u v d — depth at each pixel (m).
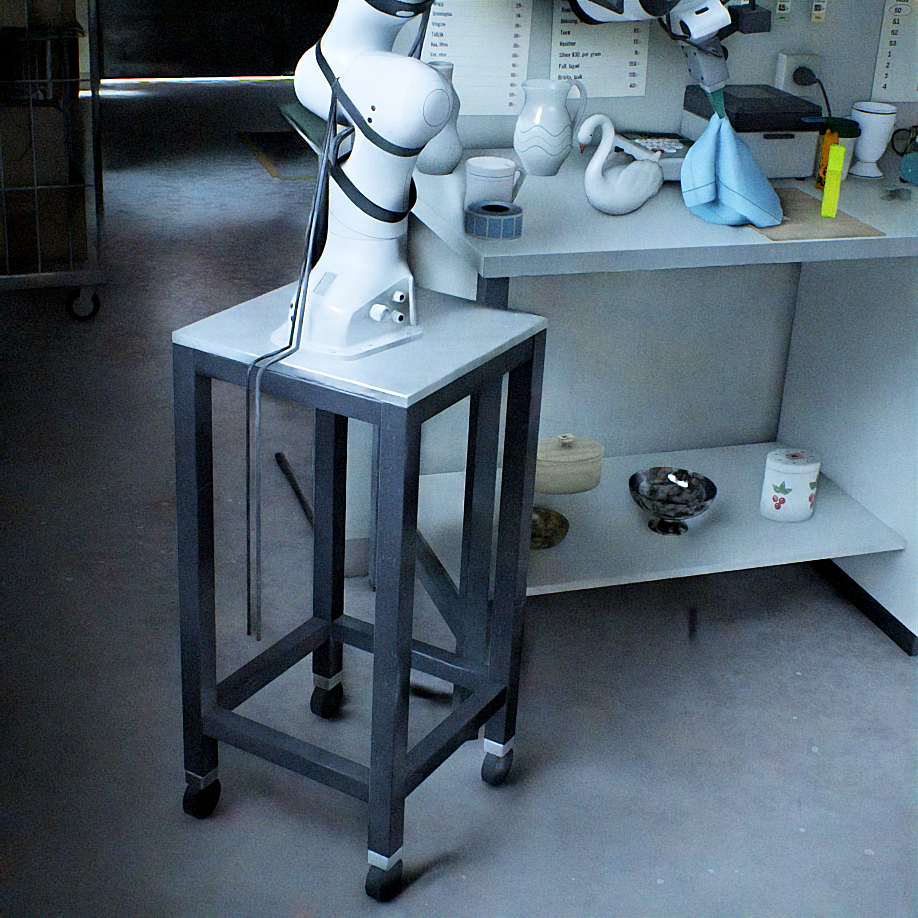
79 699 2.766
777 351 3.346
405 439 1.995
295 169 6.357
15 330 4.470
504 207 2.409
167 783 2.555
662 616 3.148
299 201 5.906
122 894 2.300
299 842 2.435
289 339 2.078
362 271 2.105
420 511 2.996
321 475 2.556
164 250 5.249
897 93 3.178
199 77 7.955
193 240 5.372
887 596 3.071
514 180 2.725
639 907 2.335
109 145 6.585
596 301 3.152
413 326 2.183
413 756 2.310
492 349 2.146
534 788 2.596
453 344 2.153
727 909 2.340
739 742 2.750
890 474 3.026
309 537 3.386
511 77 2.896
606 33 2.921
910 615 3.000
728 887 2.387
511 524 2.390
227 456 3.750
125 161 6.344
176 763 2.607
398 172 2.069
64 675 2.834
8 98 4.939
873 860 2.463
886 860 2.464
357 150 2.044
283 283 4.987
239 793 2.541
